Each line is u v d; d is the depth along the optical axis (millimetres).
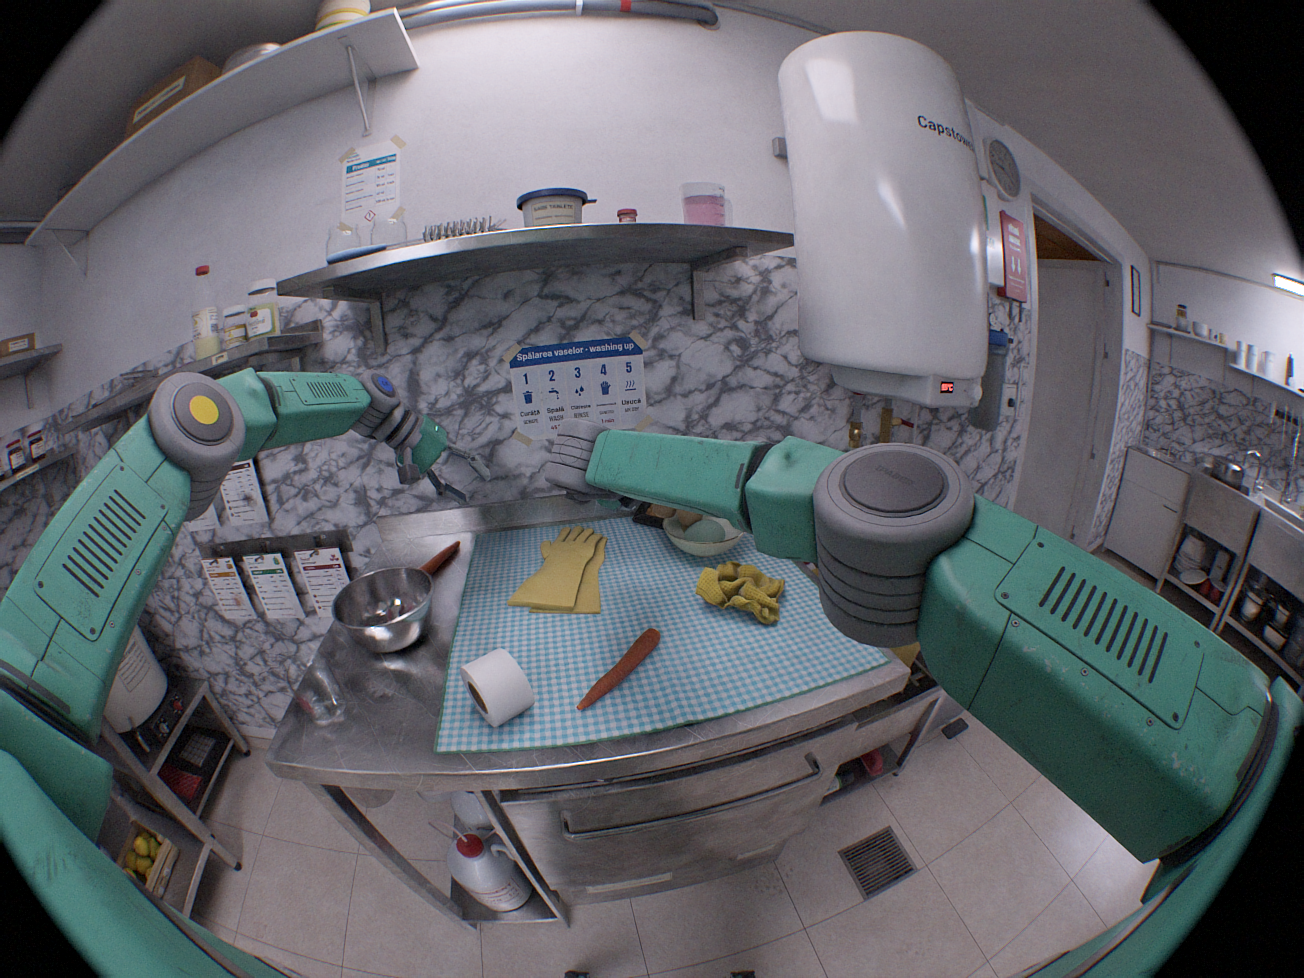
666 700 522
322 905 671
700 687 540
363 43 456
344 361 852
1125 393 1492
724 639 627
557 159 789
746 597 663
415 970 565
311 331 795
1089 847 482
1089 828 543
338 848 885
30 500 464
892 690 509
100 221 445
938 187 507
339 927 621
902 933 577
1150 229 875
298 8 358
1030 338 1178
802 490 273
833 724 612
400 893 794
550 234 589
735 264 941
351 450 924
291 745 406
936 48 600
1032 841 642
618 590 769
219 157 557
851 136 541
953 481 203
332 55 452
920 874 732
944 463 217
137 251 557
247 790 973
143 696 688
